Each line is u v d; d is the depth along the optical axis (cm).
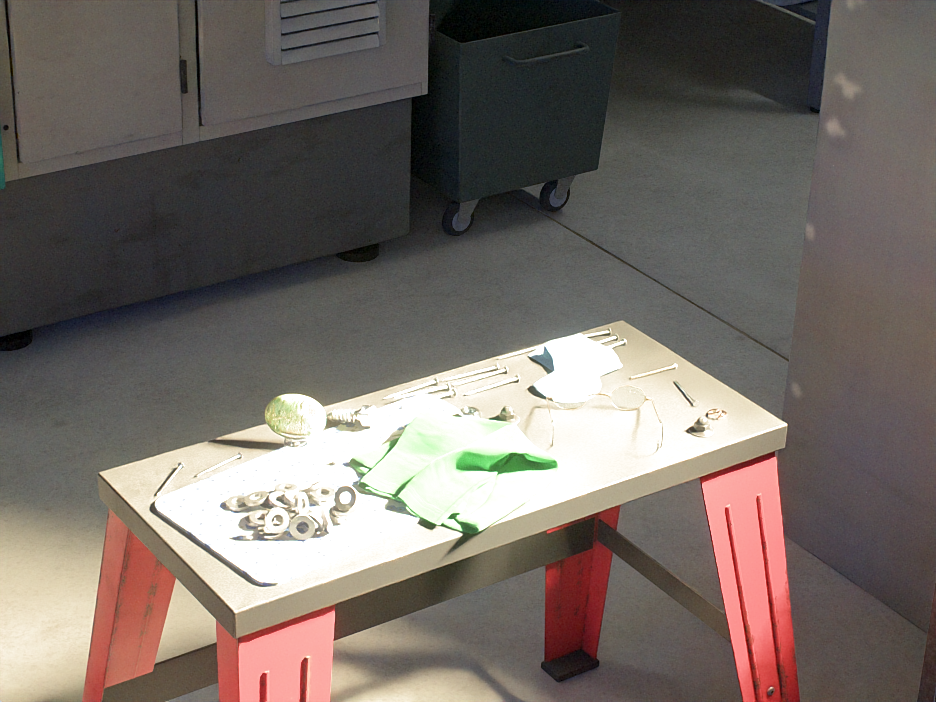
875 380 307.8
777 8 576.2
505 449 229.7
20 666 299.1
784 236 439.9
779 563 252.6
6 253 371.7
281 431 236.7
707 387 253.2
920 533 307.6
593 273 421.2
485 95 417.1
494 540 225.5
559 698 295.7
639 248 432.6
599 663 303.4
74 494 340.9
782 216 449.2
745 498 246.8
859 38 293.5
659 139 487.2
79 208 376.4
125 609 244.4
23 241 372.7
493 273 419.9
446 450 233.7
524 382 253.0
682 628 311.8
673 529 336.2
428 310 404.3
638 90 515.9
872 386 308.7
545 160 434.4
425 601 275.3
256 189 396.6
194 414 365.5
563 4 443.5
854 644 309.4
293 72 386.0
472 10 468.9
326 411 245.3
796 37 554.7
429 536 221.8
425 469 228.1
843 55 297.0
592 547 289.7
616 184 462.5
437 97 421.1
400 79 400.5
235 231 397.7
